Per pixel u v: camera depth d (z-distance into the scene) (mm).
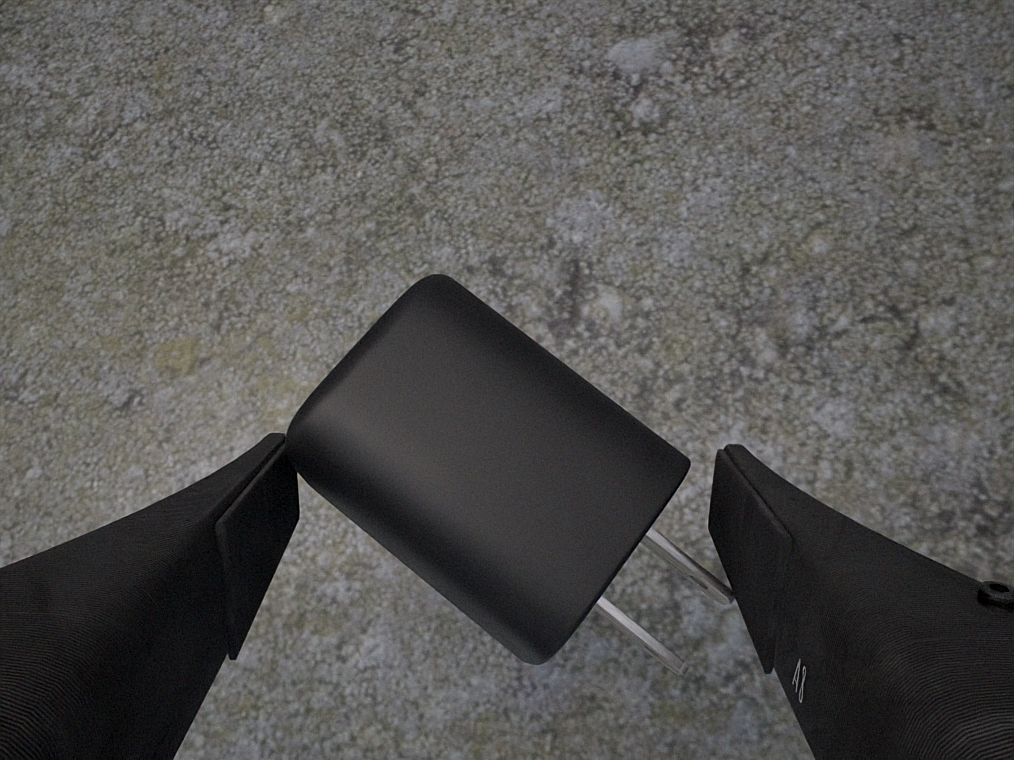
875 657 78
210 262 301
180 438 286
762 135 292
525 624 110
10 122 325
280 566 272
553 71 306
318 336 290
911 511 256
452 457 113
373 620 264
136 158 315
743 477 120
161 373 292
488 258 291
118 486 284
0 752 61
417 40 315
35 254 309
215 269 300
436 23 316
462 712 255
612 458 116
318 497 276
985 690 69
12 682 67
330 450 114
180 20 328
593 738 249
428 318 119
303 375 287
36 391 295
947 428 261
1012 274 271
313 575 270
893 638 78
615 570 111
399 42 316
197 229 305
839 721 84
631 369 276
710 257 283
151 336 296
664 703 250
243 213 305
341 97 313
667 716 249
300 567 271
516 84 306
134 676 79
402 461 113
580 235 289
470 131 304
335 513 274
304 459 116
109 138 318
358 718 258
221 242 303
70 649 72
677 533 262
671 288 281
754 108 295
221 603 102
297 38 321
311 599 268
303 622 266
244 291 297
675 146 294
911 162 284
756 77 297
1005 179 279
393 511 113
